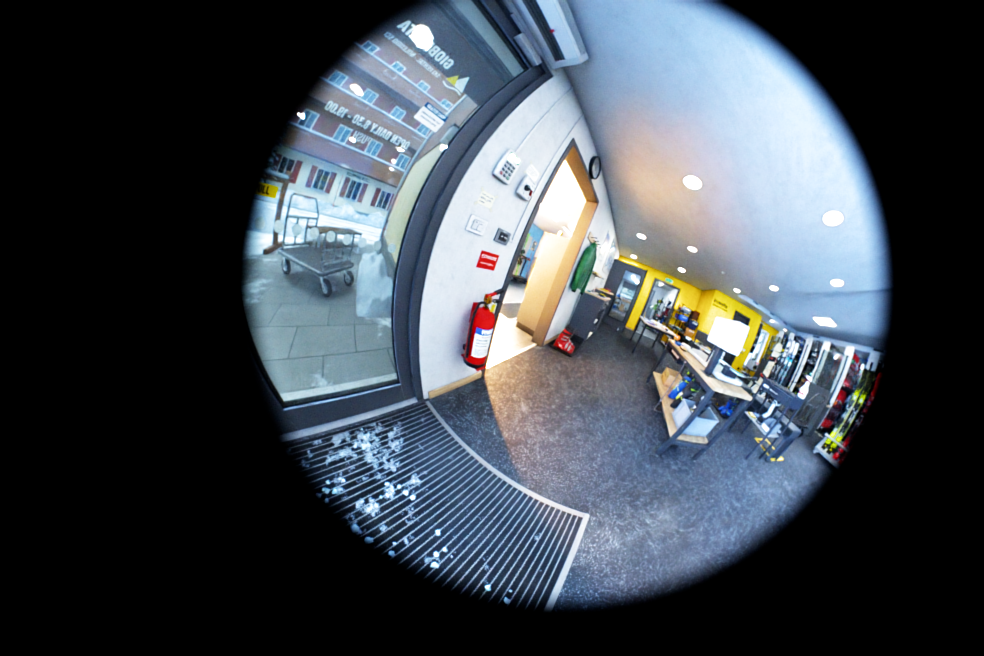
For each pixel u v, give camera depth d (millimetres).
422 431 410
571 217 4139
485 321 824
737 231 1293
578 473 550
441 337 721
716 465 422
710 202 1239
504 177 689
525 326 2471
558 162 1011
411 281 509
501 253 964
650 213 2292
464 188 554
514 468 487
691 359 1207
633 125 852
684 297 5262
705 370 889
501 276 1045
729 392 591
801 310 1107
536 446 704
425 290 570
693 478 385
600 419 1137
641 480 484
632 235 3635
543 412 1055
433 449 355
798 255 570
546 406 1137
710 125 445
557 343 2342
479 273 861
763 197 593
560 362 1985
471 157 498
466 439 542
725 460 431
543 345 2266
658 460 656
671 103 465
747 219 990
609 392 1619
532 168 847
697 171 972
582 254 2315
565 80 520
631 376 2170
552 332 2448
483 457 480
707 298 4387
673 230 2409
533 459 593
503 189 754
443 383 779
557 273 2180
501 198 774
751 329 3221
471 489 255
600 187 1938
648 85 403
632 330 5883
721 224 1431
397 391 455
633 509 263
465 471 339
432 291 609
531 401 1135
